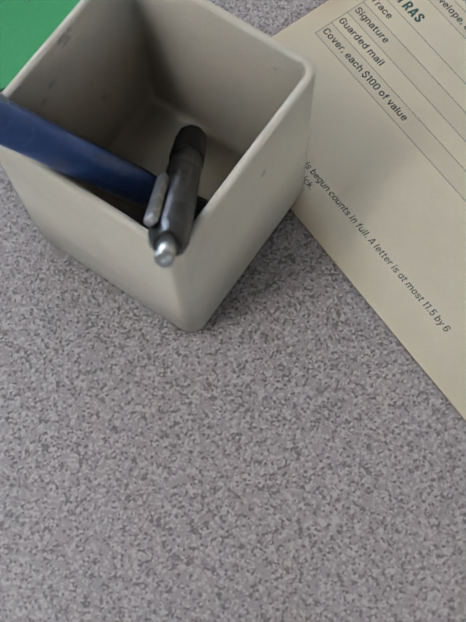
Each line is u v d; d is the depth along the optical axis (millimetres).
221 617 324
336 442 342
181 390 349
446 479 338
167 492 338
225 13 298
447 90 384
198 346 354
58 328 357
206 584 328
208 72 335
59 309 359
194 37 320
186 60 338
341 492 337
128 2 322
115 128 371
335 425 344
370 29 394
